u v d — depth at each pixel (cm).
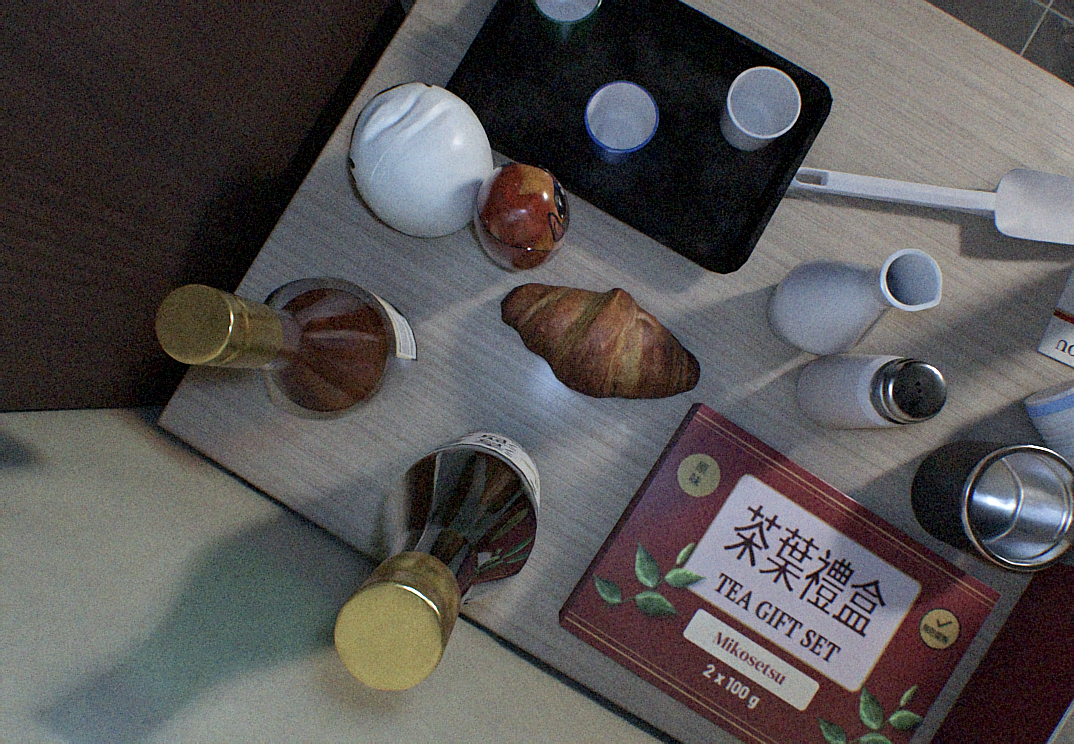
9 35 24.6
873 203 45.9
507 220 35.3
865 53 46.3
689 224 45.6
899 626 42.3
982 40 46.3
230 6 34.1
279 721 25.3
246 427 45.5
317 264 45.9
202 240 43.3
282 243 46.0
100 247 35.0
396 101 35.9
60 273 33.4
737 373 45.5
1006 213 44.7
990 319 45.5
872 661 42.2
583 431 45.4
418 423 45.5
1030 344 45.5
